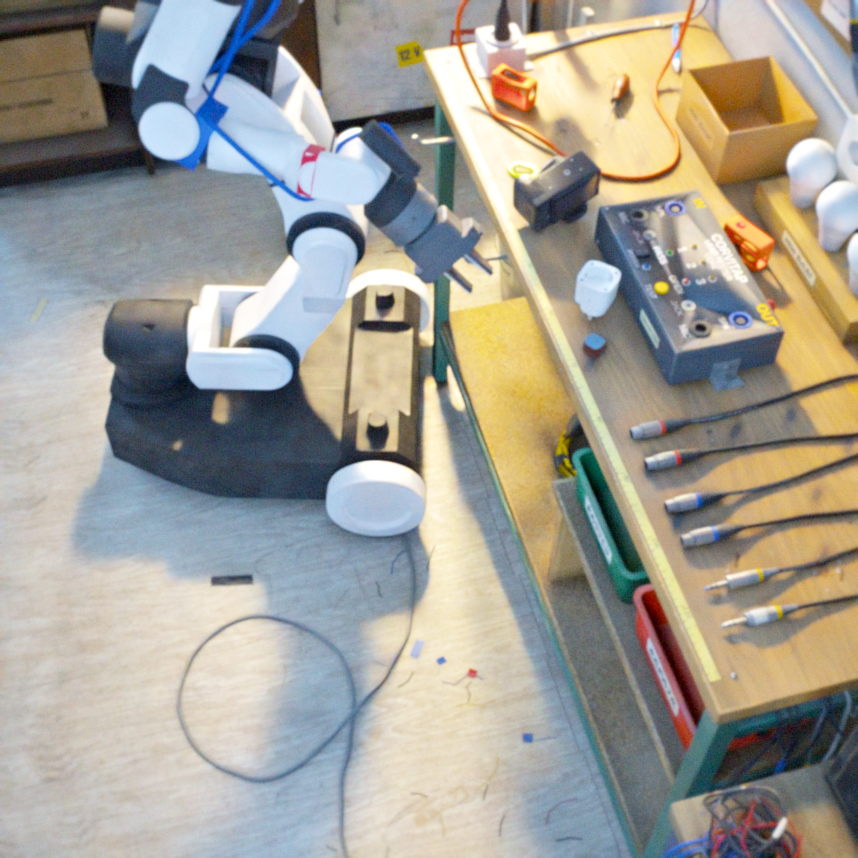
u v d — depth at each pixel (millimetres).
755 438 1602
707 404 1637
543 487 2344
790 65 1943
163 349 2392
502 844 2116
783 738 1714
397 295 2637
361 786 2177
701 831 1328
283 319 2342
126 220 3084
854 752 1281
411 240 1753
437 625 2380
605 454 1582
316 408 2494
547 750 2224
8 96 3004
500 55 2049
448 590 2429
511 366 2534
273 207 3121
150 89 1600
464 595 2423
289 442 2439
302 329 2364
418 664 2328
